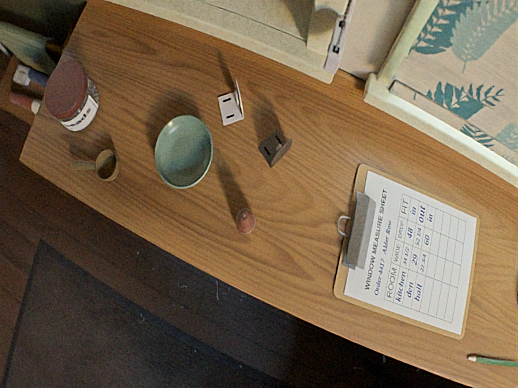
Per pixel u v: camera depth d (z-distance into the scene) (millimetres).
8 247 1376
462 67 345
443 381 1259
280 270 541
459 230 547
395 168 574
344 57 506
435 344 513
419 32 371
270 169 574
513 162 428
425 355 510
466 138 480
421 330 518
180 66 614
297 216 558
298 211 560
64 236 1389
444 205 556
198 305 1336
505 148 414
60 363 1272
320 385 1271
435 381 1260
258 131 587
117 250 1379
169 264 1368
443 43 332
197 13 522
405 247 542
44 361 1271
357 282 532
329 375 1278
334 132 587
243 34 513
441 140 502
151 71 613
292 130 588
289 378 1278
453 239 544
